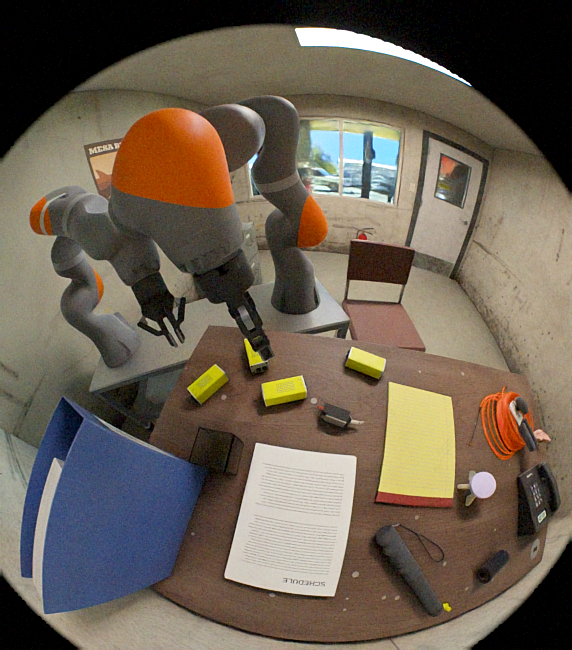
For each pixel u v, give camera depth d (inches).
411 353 20.16
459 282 80.85
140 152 2.87
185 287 70.27
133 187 3.87
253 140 6.65
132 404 52.25
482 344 53.54
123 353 29.89
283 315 33.14
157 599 7.30
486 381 16.27
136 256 11.22
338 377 19.28
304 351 21.65
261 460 14.35
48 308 22.26
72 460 4.00
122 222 5.63
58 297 24.17
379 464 13.82
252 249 68.48
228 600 7.79
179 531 10.65
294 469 13.72
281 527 11.14
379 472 13.42
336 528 10.65
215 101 29.26
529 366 32.39
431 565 7.14
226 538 11.36
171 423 17.71
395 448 14.10
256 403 18.42
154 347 31.81
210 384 18.41
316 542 10.19
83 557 2.93
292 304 31.80
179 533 10.63
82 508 3.92
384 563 8.64
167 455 10.00
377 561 8.91
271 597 8.04
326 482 12.85
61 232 8.82
